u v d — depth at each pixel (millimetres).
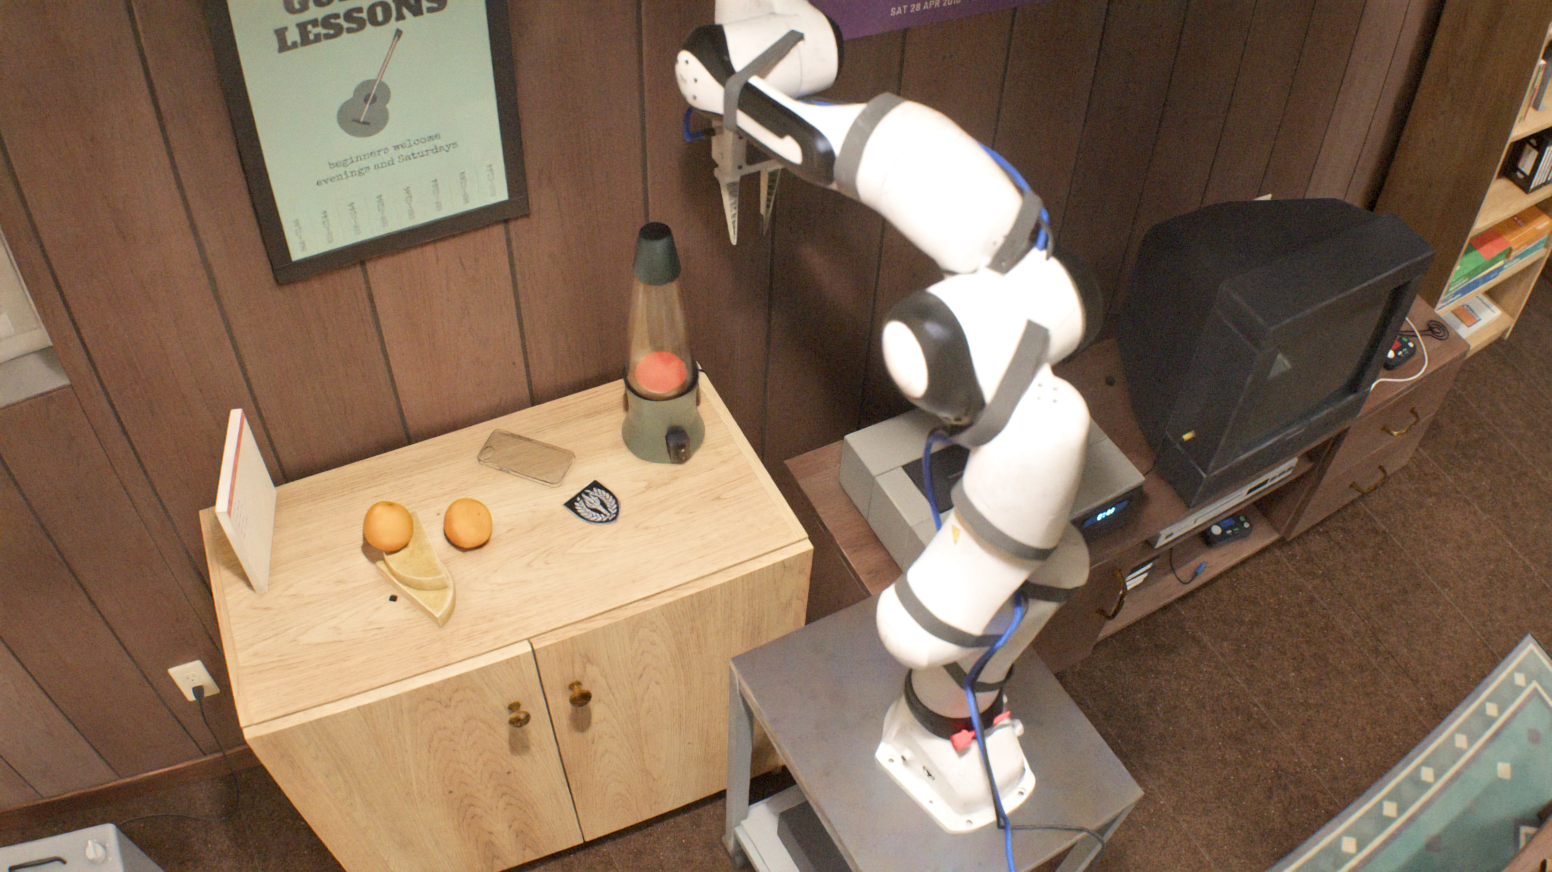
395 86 1338
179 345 1435
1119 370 2284
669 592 1541
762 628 1688
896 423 1994
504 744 1599
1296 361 1846
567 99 1478
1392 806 1987
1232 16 1950
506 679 1487
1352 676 2253
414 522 1553
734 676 1507
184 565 1686
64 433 1425
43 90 1123
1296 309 1723
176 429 1517
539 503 1648
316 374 1576
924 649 1112
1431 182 2458
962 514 1051
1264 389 1857
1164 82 1983
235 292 1427
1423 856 1884
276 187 1348
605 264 1690
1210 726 2192
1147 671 2306
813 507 2031
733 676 1511
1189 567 2416
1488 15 2128
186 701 1897
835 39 1188
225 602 1491
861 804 1338
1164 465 2044
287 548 1569
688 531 1616
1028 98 1854
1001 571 1070
